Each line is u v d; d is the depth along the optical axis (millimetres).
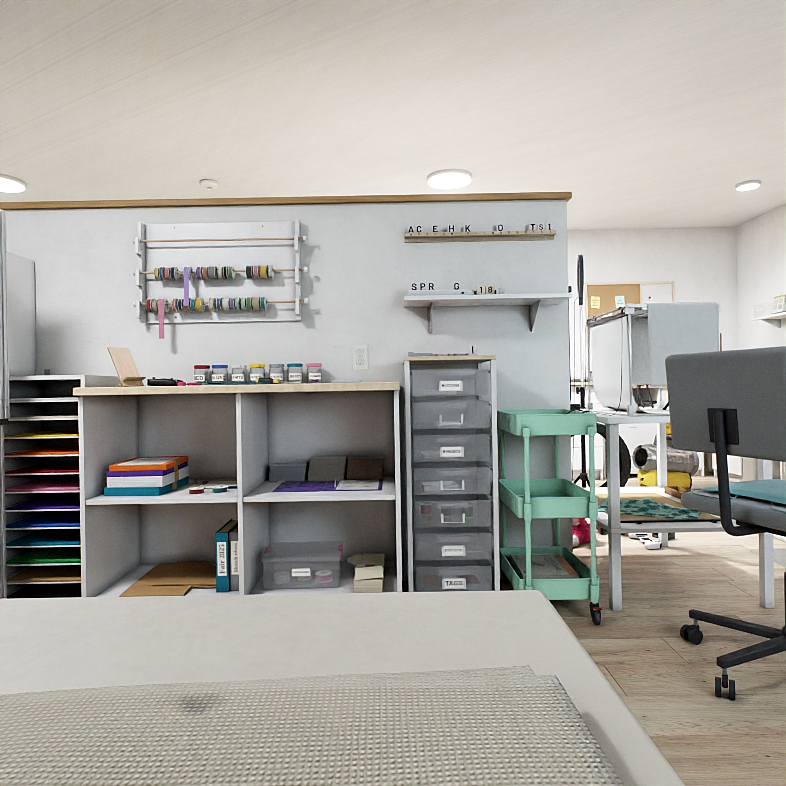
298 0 2266
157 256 2557
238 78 2826
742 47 2637
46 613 209
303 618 201
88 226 2571
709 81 2931
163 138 3482
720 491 1593
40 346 2572
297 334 2568
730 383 1564
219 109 3135
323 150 3699
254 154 3743
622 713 140
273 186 4340
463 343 2565
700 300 5705
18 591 2306
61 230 2572
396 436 2097
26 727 125
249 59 2665
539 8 2339
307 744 117
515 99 3081
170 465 2239
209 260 2556
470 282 2565
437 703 132
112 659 172
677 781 116
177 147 3615
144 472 2182
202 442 2558
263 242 2555
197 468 2558
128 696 137
